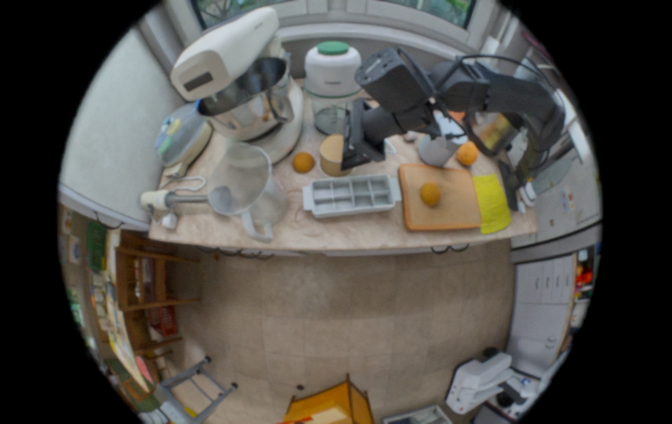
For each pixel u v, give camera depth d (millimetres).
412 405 830
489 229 347
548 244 591
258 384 958
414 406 822
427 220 346
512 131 257
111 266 487
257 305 1155
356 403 692
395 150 391
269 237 367
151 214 396
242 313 1137
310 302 1157
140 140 291
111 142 160
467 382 633
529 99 73
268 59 285
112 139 161
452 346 983
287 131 389
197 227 379
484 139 364
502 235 343
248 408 853
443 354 972
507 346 809
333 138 358
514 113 206
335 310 1138
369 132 247
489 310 1025
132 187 295
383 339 1063
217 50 117
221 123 254
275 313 1139
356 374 990
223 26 120
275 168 408
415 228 343
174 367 910
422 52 343
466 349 950
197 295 1167
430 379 909
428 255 1205
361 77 156
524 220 348
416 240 355
